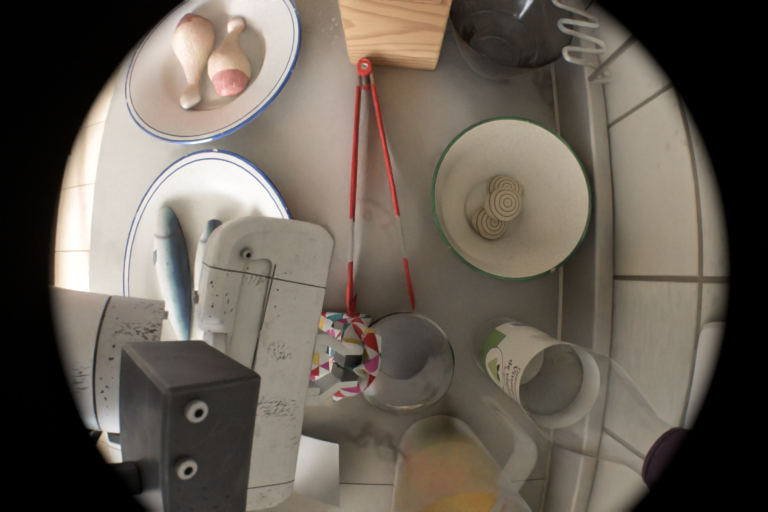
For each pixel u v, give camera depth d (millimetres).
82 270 1222
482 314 322
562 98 308
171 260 294
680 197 187
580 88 273
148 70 295
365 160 322
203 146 322
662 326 205
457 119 322
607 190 262
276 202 296
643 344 224
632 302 239
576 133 287
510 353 233
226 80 281
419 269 322
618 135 251
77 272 1222
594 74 179
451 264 322
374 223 322
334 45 322
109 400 114
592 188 266
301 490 305
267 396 180
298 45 286
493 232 296
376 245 322
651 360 214
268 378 179
